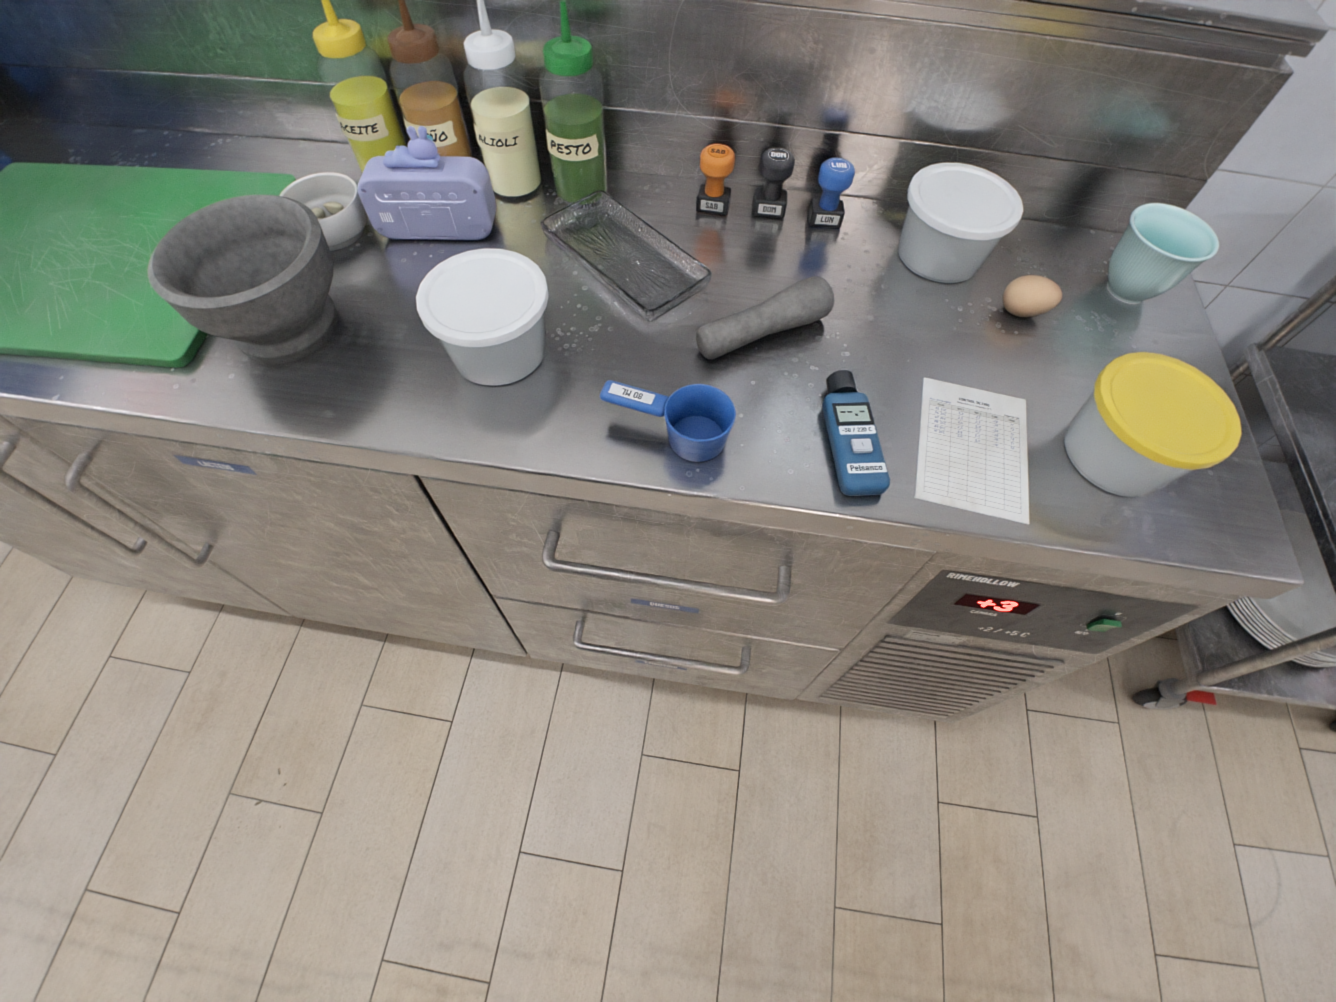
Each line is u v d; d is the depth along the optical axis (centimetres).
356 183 75.5
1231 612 120.0
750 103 68.0
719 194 71.3
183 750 125.3
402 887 114.7
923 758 126.9
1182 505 55.0
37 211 70.9
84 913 110.8
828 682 104.1
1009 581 62.1
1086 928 112.4
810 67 63.9
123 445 65.7
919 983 108.4
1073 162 67.6
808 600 72.7
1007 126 65.5
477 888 114.8
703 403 57.2
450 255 69.3
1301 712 131.7
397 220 67.9
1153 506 54.9
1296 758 127.1
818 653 89.2
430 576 86.8
